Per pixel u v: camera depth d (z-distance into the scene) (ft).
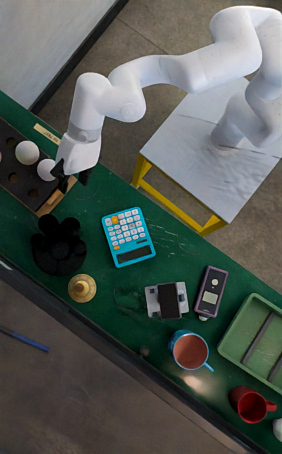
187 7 7.763
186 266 4.732
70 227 4.717
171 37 7.685
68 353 3.525
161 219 4.779
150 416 3.495
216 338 4.657
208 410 4.378
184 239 4.765
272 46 3.448
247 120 4.400
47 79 6.966
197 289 4.708
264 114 4.106
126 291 4.674
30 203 4.637
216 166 5.357
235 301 4.711
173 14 7.737
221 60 3.249
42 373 3.498
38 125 4.840
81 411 3.478
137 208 4.738
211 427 3.505
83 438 3.455
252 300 4.706
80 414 3.475
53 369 3.506
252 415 4.451
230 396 4.550
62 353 3.523
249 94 4.128
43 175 4.418
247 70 3.305
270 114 4.069
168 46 7.664
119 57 7.602
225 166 5.362
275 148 5.415
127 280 4.688
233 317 4.690
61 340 3.534
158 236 4.756
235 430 4.367
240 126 4.483
